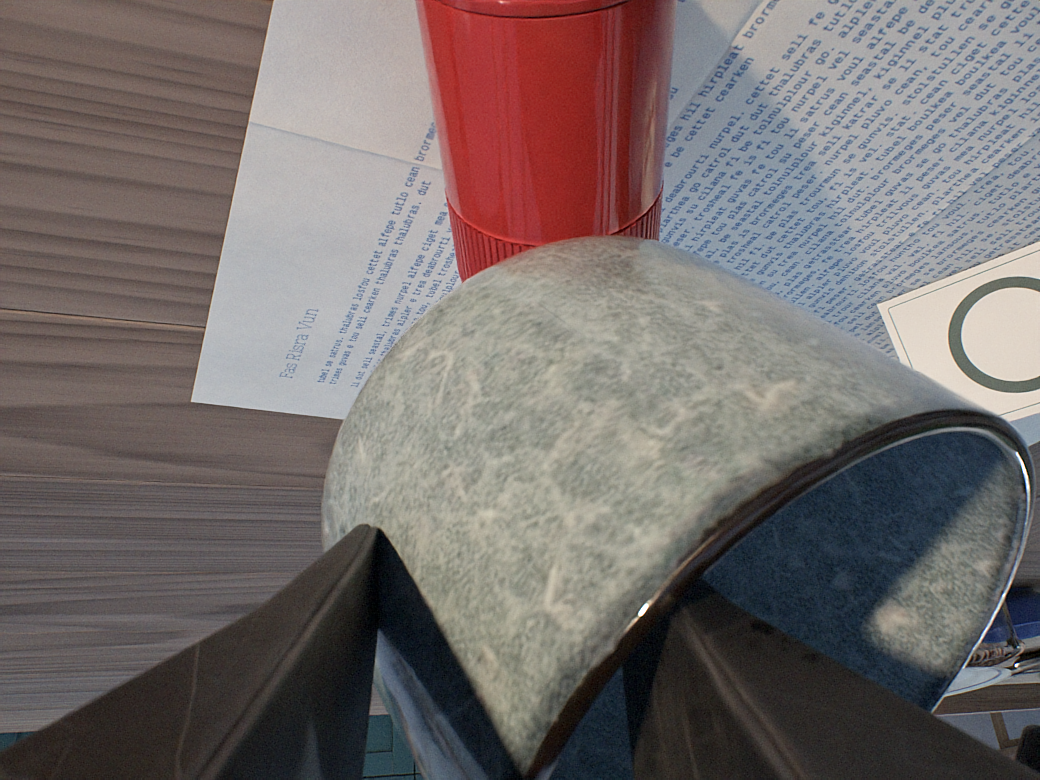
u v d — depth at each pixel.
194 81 0.195
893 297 0.304
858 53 0.206
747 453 0.080
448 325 0.112
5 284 0.251
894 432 0.082
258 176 0.223
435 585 0.093
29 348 0.281
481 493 0.093
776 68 0.208
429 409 0.105
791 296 0.297
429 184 0.232
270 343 0.291
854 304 0.306
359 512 0.110
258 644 0.069
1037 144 0.241
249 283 0.262
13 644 0.581
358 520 0.110
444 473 0.098
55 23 0.179
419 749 0.099
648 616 0.074
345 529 0.113
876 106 0.222
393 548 0.101
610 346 0.098
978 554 0.123
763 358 0.092
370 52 0.193
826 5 0.194
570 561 0.081
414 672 0.096
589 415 0.091
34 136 0.205
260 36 0.187
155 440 0.345
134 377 0.302
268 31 0.186
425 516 0.098
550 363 0.099
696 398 0.088
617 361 0.095
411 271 0.264
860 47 0.205
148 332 0.279
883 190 0.252
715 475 0.080
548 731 0.077
